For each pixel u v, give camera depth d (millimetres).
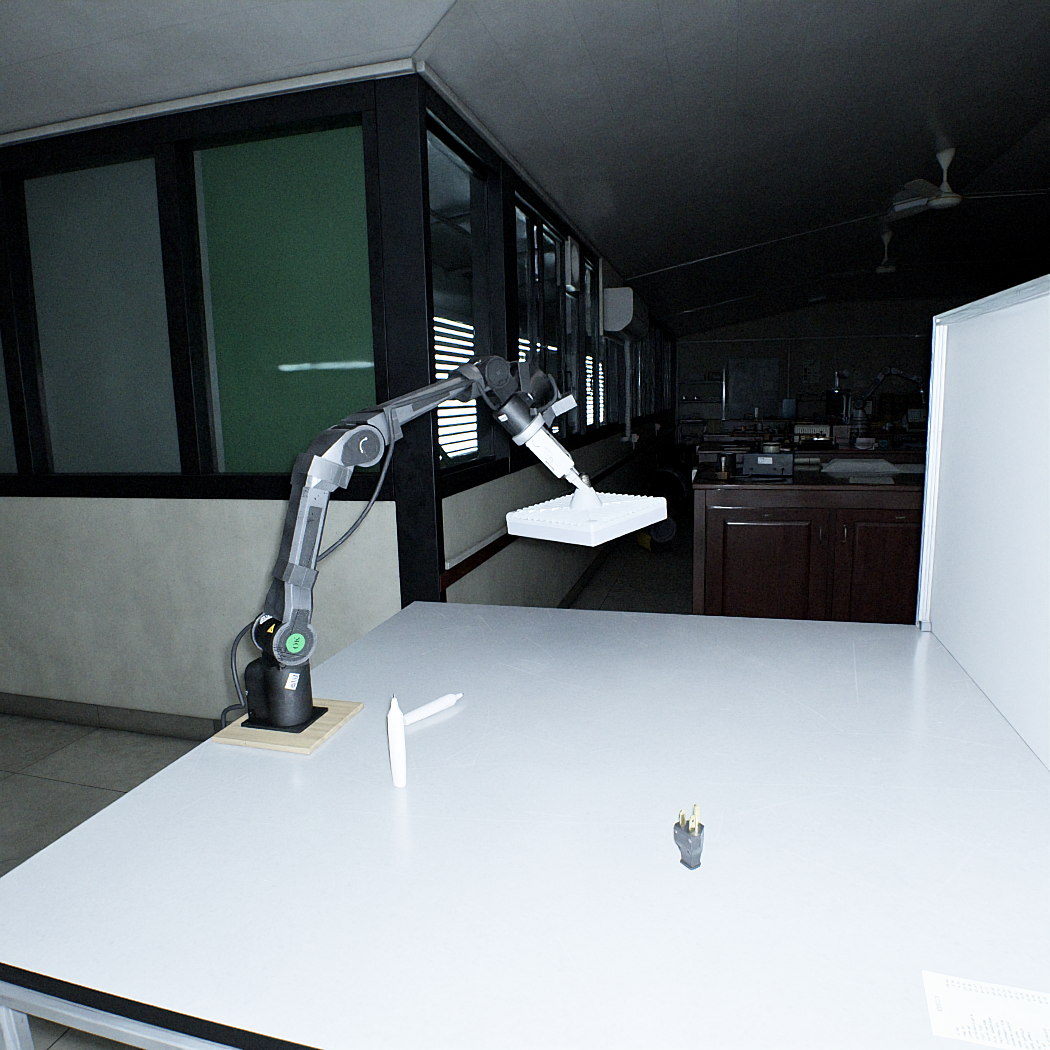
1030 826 727
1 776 2631
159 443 2979
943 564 1278
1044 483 869
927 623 1340
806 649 1271
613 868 691
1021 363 942
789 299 11405
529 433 1210
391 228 2366
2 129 2646
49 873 690
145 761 2749
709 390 13876
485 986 551
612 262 5919
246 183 2690
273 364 2784
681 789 829
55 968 567
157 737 2953
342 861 710
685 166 3870
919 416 7797
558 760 905
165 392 2931
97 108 2521
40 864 704
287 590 971
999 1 2614
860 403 6374
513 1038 503
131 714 2989
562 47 2368
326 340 2711
